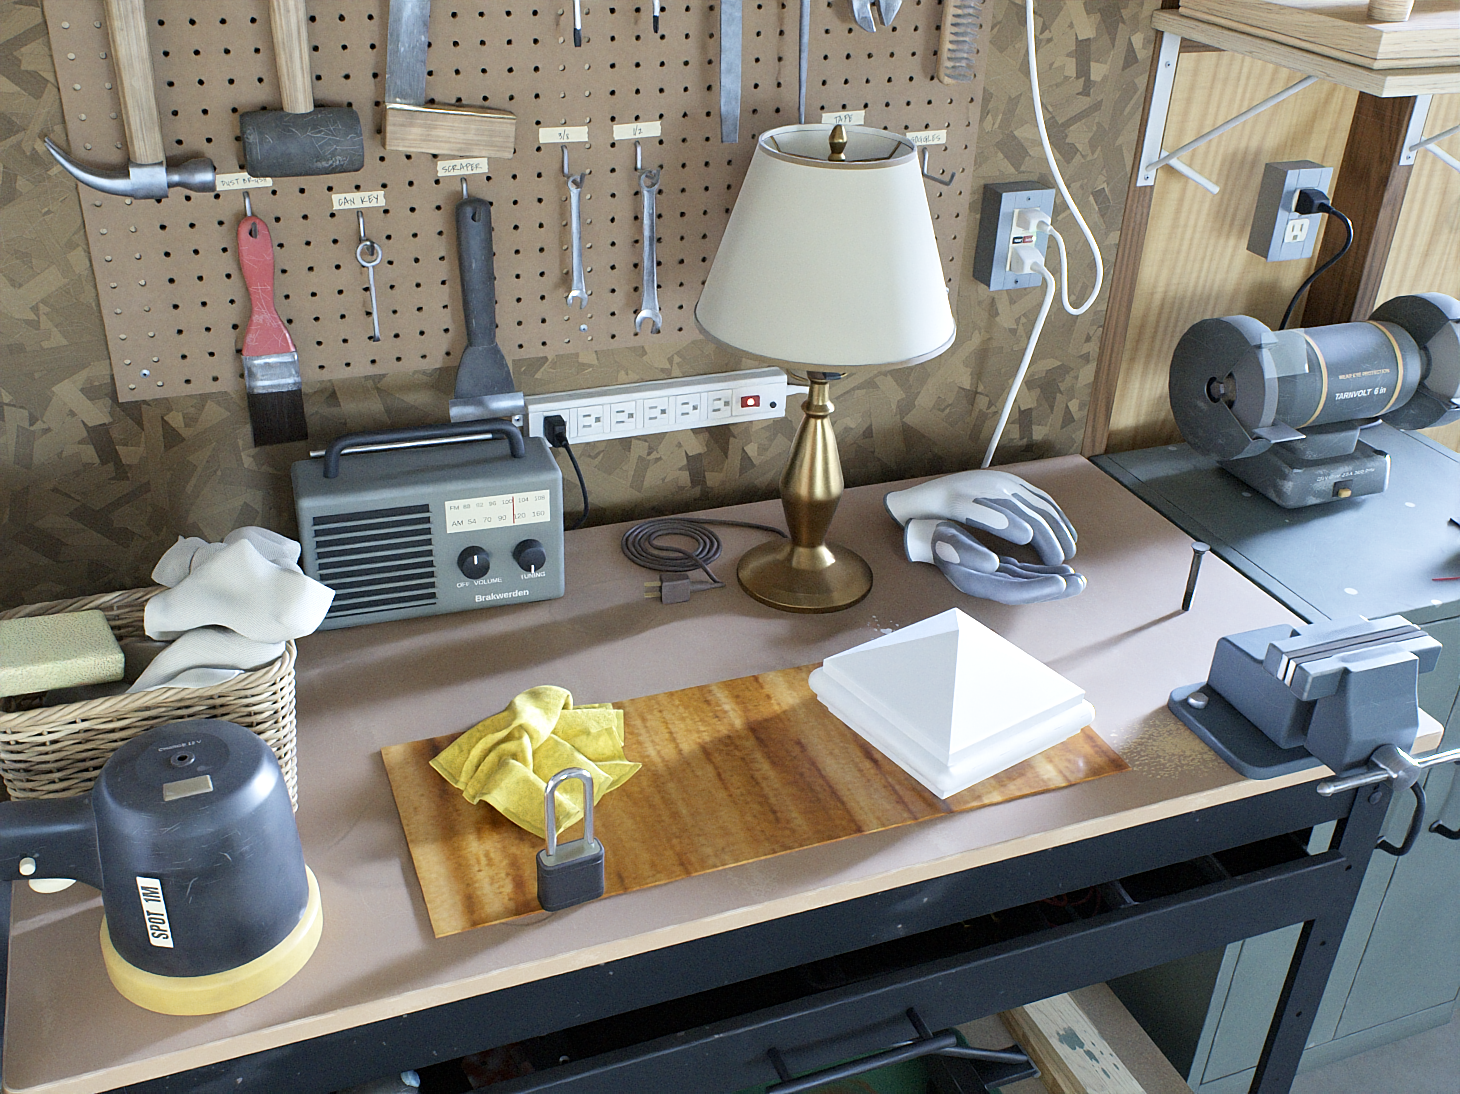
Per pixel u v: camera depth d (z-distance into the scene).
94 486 1.428
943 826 1.177
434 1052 1.071
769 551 1.513
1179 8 1.577
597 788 1.184
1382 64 1.342
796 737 1.269
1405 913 1.897
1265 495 1.788
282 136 1.240
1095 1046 1.733
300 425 1.399
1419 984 2.006
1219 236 1.909
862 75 1.492
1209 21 1.536
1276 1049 1.529
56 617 1.072
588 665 1.359
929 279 1.292
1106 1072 1.699
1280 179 1.750
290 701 1.097
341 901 1.077
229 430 1.451
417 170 1.371
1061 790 1.224
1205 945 1.337
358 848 1.128
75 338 1.353
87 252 1.321
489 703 1.301
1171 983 1.901
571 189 1.393
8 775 1.028
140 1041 0.958
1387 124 1.844
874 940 1.197
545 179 1.421
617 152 1.435
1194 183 1.852
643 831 1.154
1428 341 1.781
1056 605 1.486
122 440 1.416
